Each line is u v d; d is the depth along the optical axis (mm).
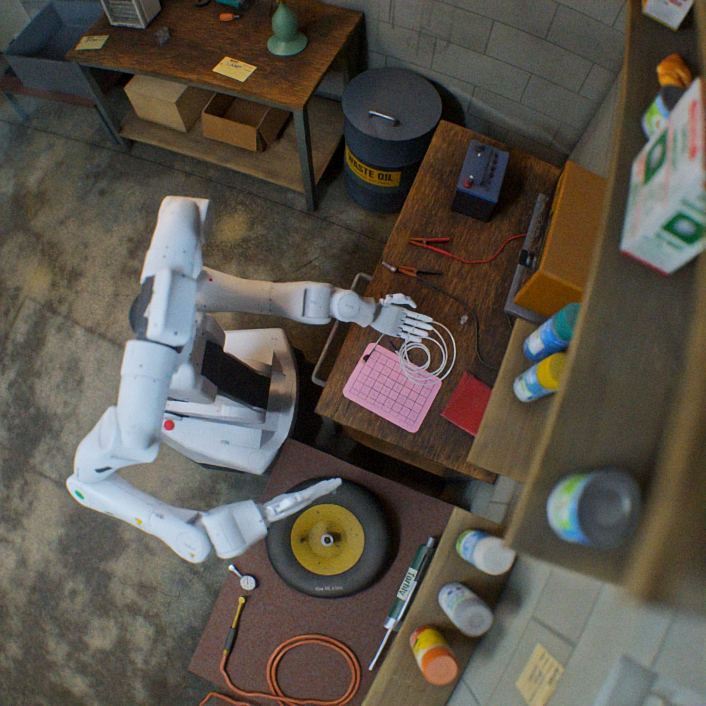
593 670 531
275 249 2513
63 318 2444
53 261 2523
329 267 2488
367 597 1540
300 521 1536
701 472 195
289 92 1759
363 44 2068
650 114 609
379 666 1479
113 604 2104
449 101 2212
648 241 539
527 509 517
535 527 512
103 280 2490
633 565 203
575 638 624
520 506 524
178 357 1027
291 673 1475
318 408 1528
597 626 586
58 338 2419
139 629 2077
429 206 1682
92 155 2683
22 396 2347
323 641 1493
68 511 2211
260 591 1546
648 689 478
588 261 1067
